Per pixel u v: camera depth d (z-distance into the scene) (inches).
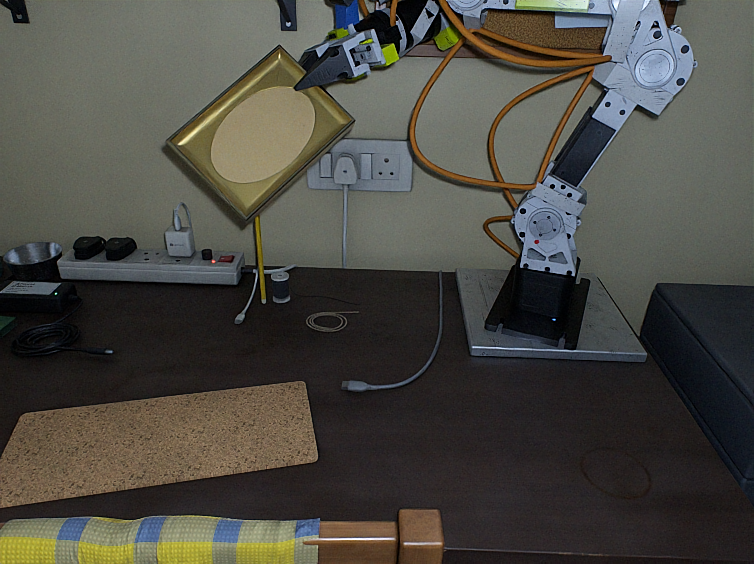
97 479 22.58
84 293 35.75
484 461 24.15
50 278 37.35
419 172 38.08
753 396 26.64
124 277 36.79
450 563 20.79
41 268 36.35
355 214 39.63
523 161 37.53
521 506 22.13
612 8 25.34
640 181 37.96
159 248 41.30
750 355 29.46
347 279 38.22
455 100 35.81
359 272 39.16
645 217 39.16
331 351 30.90
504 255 40.81
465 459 24.22
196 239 40.88
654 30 25.44
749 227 39.29
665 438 25.63
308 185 38.41
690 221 39.20
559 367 30.12
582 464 24.13
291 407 26.59
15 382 27.97
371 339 32.01
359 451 24.48
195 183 38.88
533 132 36.62
